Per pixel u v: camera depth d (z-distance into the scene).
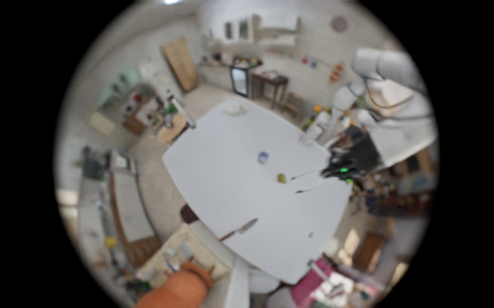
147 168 1.634
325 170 0.196
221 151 0.723
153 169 1.618
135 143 2.036
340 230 0.990
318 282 0.307
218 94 2.478
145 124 2.023
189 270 0.245
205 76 2.468
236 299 0.159
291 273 0.344
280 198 0.577
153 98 1.764
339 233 0.970
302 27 0.448
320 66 0.862
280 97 2.082
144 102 1.585
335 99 0.267
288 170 0.646
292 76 1.405
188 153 0.732
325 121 0.428
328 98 1.214
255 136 0.763
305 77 1.236
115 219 0.444
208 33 1.191
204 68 2.113
